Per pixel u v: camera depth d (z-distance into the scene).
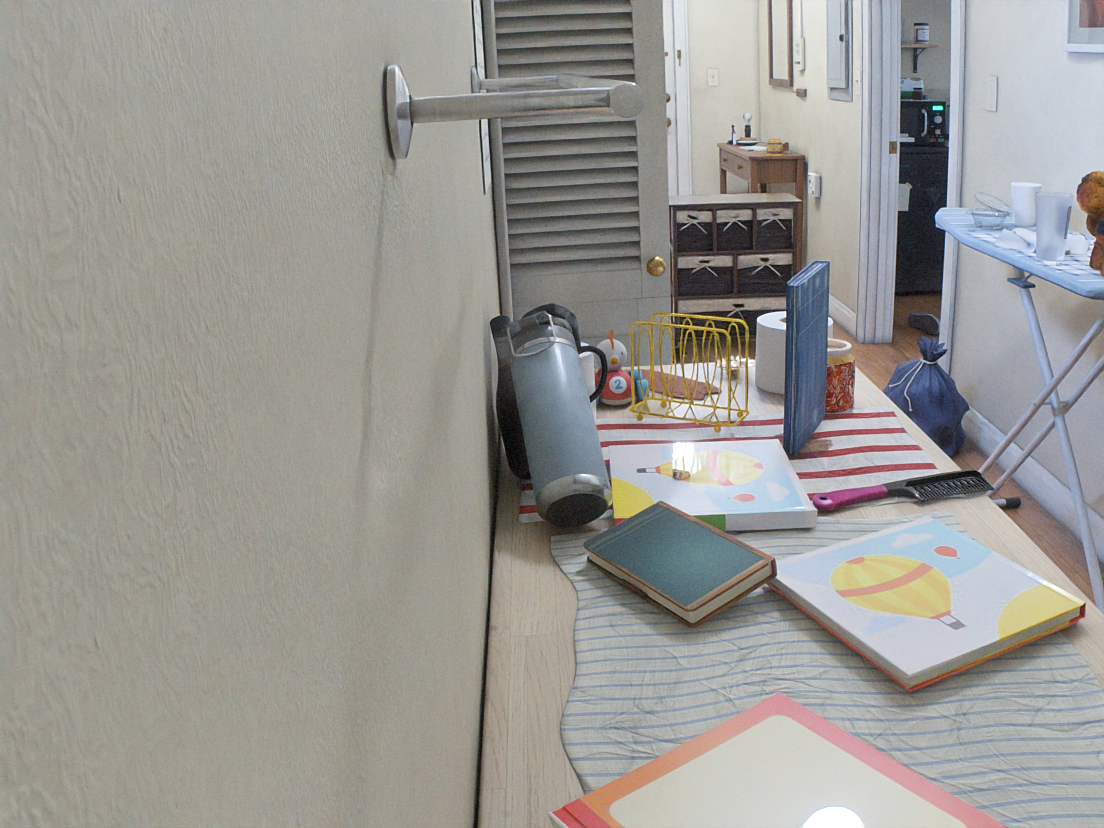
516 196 1.681
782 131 5.884
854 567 0.902
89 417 0.132
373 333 0.377
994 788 0.636
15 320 0.113
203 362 0.182
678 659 0.822
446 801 0.517
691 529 0.962
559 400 1.077
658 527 0.978
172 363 0.166
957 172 3.373
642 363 1.793
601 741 0.725
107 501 0.137
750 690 0.773
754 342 4.749
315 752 0.247
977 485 1.084
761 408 1.391
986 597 0.831
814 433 1.287
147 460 0.153
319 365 0.281
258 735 0.200
